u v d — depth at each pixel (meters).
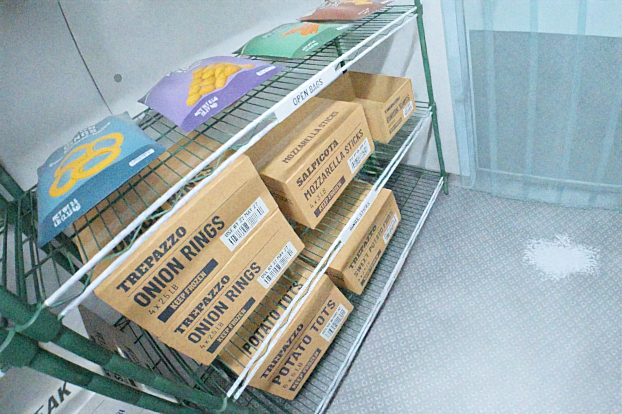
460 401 0.703
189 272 0.405
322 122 0.908
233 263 0.503
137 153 0.336
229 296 0.479
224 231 0.494
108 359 0.188
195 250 0.426
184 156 0.563
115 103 0.516
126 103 0.545
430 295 1.086
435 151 1.574
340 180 0.888
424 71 1.247
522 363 0.802
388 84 1.291
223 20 0.825
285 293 0.724
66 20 0.389
